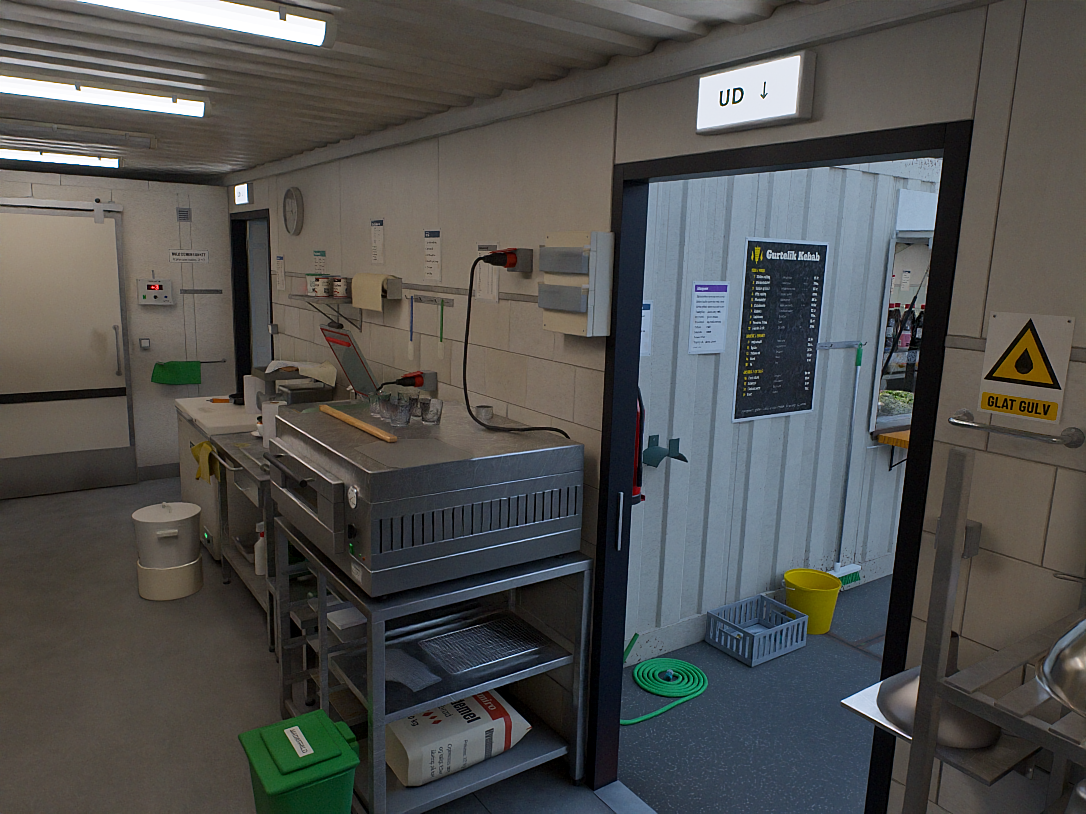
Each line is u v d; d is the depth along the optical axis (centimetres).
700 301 351.8
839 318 413.4
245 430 457.9
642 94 229.7
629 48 221.5
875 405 445.3
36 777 275.5
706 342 358.5
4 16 210.0
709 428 372.6
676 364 350.8
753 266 367.9
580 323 246.6
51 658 355.2
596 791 277.3
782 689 349.2
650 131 228.2
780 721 324.4
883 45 167.8
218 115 352.7
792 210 380.2
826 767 295.4
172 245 614.7
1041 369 147.0
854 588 463.0
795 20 180.6
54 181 563.9
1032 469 150.0
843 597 449.7
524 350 292.4
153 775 278.5
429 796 250.3
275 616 353.6
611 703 275.1
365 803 248.9
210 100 318.1
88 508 560.5
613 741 279.0
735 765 294.8
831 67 178.4
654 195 326.4
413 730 258.1
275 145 446.5
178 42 230.6
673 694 339.3
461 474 232.4
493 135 298.3
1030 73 144.9
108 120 380.4
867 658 379.6
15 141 464.3
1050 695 104.2
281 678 305.7
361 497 222.6
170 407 633.8
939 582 106.8
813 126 183.5
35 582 434.7
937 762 170.7
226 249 637.9
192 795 269.0
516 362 297.7
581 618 267.4
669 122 221.7
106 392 597.2
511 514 245.5
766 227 370.9
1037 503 149.8
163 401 630.1
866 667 371.0
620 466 258.4
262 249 642.1
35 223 554.3
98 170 629.2
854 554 463.5
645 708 330.7
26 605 406.6
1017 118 147.3
